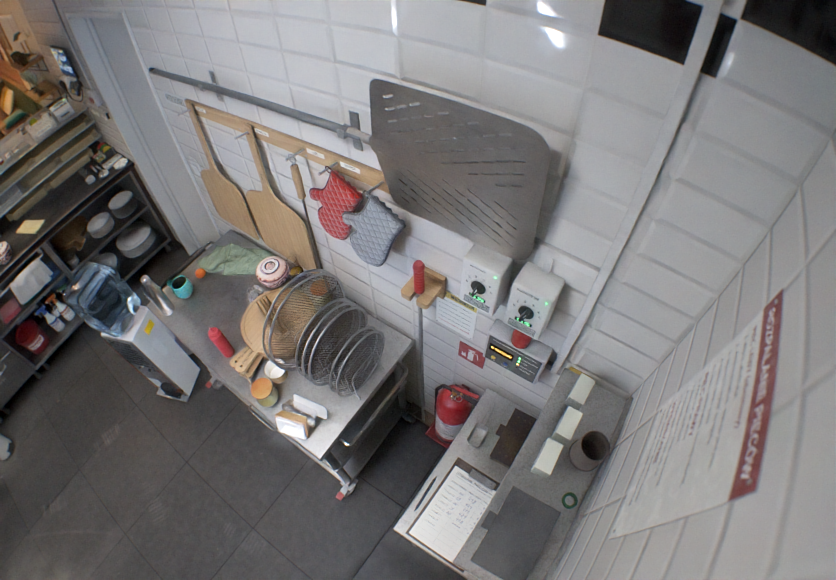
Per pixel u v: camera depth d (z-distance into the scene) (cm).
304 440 150.6
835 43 36.1
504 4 63.4
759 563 25.8
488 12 66.1
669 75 55.7
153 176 264.5
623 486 76.8
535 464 99.3
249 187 171.6
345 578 192.0
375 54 86.9
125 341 197.8
